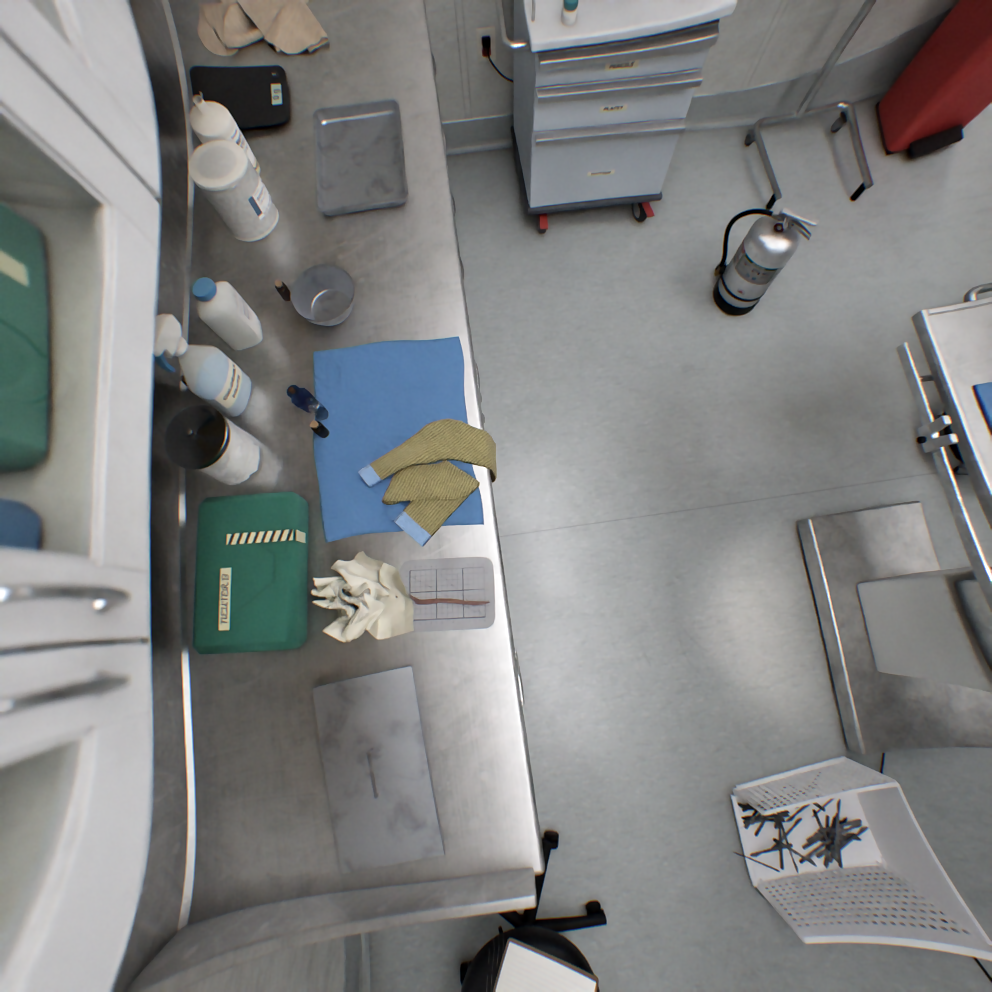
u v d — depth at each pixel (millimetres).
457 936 1627
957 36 2069
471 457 1022
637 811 1705
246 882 865
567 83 1535
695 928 1623
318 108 1231
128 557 423
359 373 1069
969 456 1075
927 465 1954
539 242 2187
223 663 947
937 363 1118
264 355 1082
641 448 1982
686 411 2013
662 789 1719
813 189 2241
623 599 1859
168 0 1286
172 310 1058
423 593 967
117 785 377
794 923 1456
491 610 959
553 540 1908
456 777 900
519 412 2021
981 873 1668
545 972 1177
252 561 913
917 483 1938
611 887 1653
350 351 1081
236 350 1080
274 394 1063
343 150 1197
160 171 1076
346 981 1489
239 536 922
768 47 2055
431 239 1139
